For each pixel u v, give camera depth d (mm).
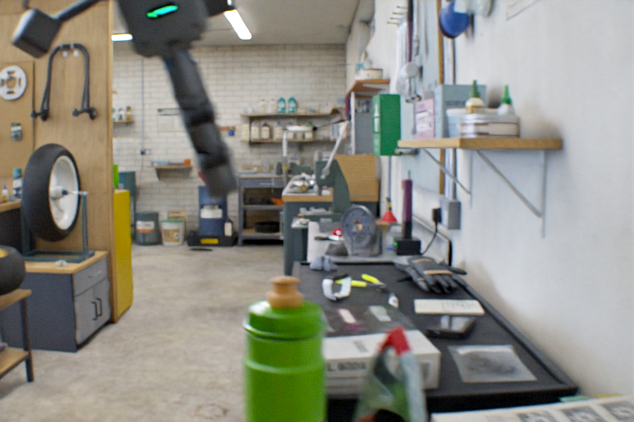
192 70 402
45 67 4159
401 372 536
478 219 1631
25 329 3058
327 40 7747
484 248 1566
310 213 3812
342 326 1031
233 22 6309
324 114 7827
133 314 4515
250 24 6700
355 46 6206
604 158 862
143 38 380
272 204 7773
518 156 1289
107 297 4167
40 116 4098
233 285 5508
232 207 8243
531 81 1189
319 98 8048
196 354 3632
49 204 3598
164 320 4367
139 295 5115
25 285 3594
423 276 1527
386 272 1754
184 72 398
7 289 2753
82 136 4169
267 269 6222
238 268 6285
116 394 2981
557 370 891
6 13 4158
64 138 4181
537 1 1121
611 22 810
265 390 512
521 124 1263
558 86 1043
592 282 900
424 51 2222
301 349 510
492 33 1451
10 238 3908
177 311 4618
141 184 8328
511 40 1305
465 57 1741
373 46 4409
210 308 4711
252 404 523
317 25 6757
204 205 7732
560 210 1047
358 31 5795
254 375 519
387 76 3636
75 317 3597
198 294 5167
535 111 1173
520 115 1268
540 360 950
